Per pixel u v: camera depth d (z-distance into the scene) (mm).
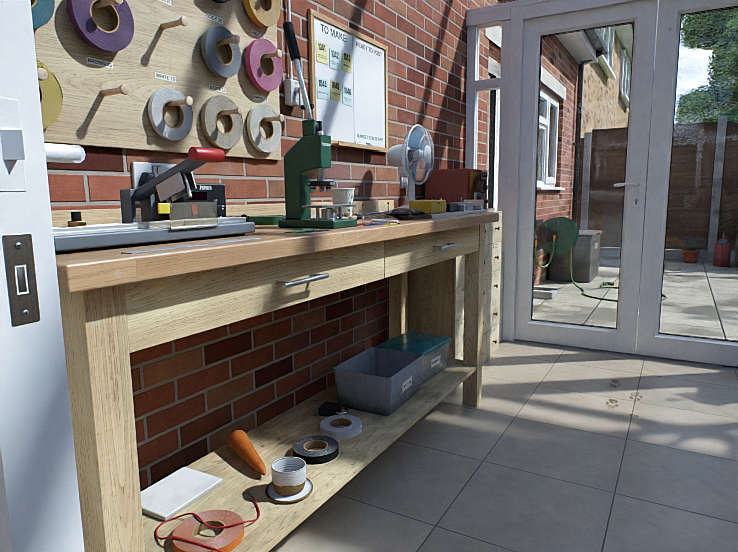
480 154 3864
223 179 1714
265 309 1159
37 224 431
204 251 929
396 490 1802
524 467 1943
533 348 3425
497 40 4015
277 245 1097
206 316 1014
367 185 2502
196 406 1677
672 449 2067
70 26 1246
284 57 1934
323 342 2268
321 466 1569
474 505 1710
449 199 2892
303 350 2148
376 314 2659
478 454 2044
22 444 431
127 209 1119
